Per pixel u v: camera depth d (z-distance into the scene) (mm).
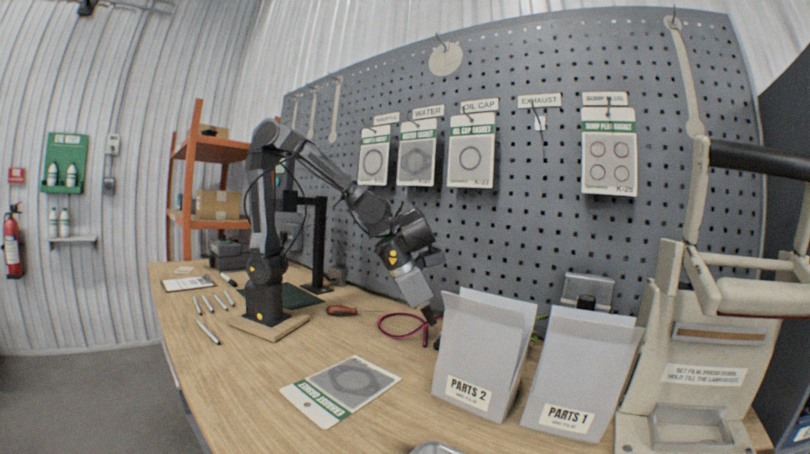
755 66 201
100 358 1030
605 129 423
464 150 609
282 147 509
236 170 1727
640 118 406
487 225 623
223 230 1837
